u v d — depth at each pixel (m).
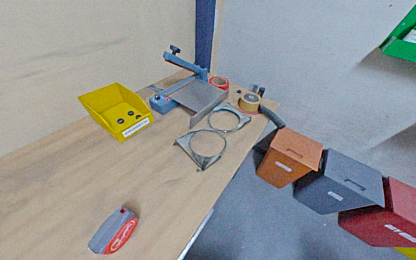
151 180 0.454
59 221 0.367
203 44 0.892
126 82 0.704
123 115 0.616
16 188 0.406
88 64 0.549
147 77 0.785
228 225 1.184
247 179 1.456
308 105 1.077
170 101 0.624
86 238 0.350
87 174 0.448
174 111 0.666
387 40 0.698
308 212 1.305
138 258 0.335
